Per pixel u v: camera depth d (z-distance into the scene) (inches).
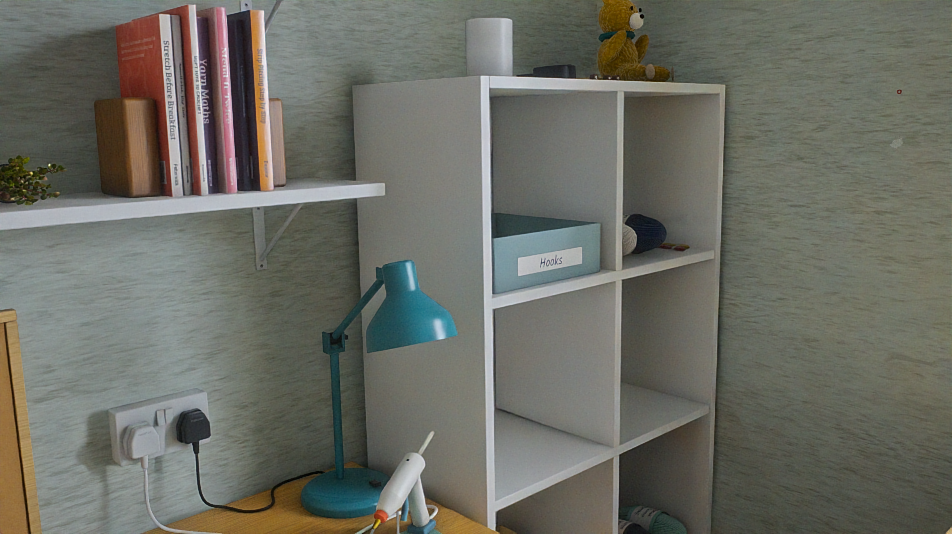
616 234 58.88
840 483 64.55
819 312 64.09
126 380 49.87
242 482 56.08
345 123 58.61
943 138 56.09
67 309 47.09
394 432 58.94
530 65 70.75
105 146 43.88
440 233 52.47
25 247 45.22
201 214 52.00
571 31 73.86
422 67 62.78
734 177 67.95
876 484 62.47
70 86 45.89
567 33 73.52
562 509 66.25
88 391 48.39
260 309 55.60
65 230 46.55
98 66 46.79
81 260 47.33
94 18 46.35
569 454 60.52
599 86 55.54
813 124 62.57
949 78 55.34
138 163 42.32
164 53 41.77
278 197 45.65
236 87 44.91
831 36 60.73
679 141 69.33
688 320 70.91
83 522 49.00
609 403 61.29
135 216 40.37
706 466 71.42
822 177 62.58
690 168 68.89
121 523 50.60
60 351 47.07
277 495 55.28
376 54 59.77
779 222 65.57
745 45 65.76
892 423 61.03
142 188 42.60
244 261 54.40
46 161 45.47
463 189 50.36
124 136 41.82
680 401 71.45
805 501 66.91
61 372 47.23
